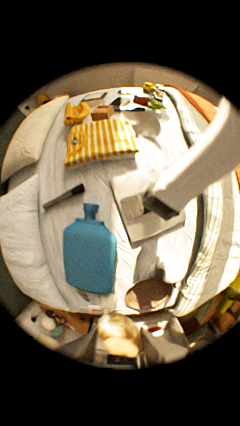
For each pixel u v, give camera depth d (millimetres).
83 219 295
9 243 195
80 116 263
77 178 329
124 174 334
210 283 278
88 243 284
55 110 249
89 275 286
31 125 195
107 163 331
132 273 346
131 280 346
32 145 234
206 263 273
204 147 65
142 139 331
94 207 290
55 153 322
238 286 609
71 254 286
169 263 266
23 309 183
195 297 273
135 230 327
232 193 283
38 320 254
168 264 265
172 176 127
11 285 210
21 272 204
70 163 295
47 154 321
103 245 286
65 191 330
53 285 288
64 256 292
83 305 344
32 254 243
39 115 193
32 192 261
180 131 334
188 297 287
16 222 215
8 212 207
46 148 319
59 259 336
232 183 281
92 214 296
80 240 283
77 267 285
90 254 284
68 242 286
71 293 340
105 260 288
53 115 259
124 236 341
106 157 314
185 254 349
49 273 296
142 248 344
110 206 336
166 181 140
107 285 293
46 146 319
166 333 754
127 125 288
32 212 266
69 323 379
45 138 288
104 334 52
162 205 185
